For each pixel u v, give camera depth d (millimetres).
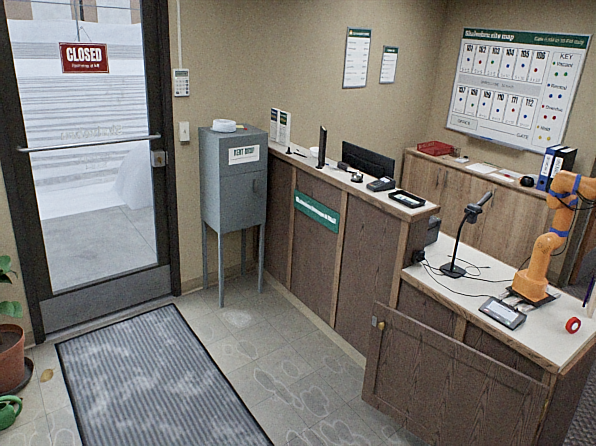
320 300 3059
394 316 2141
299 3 3289
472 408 1988
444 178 4279
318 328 3168
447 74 4523
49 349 2786
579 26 3489
